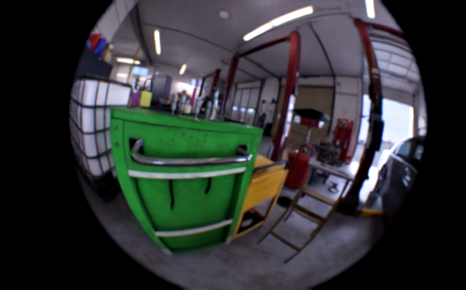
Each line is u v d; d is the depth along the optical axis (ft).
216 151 1.100
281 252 1.501
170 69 27.415
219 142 1.106
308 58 13.664
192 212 1.149
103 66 2.215
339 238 1.309
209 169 1.077
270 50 14.792
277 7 6.401
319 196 2.147
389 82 5.686
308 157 4.735
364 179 2.576
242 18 8.915
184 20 8.819
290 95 7.676
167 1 4.608
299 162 4.673
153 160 0.551
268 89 27.314
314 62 14.054
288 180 4.872
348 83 13.052
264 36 11.697
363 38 2.505
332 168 1.834
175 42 14.202
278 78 23.910
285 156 10.456
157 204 0.818
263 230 2.507
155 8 4.873
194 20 9.136
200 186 1.203
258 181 1.820
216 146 1.091
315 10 5.094
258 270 0.863
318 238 1.754
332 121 15.268
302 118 5.012
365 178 2.548
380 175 3.238
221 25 10.439
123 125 0.504
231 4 6.797
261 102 28.652
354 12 2.574
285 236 2.184
